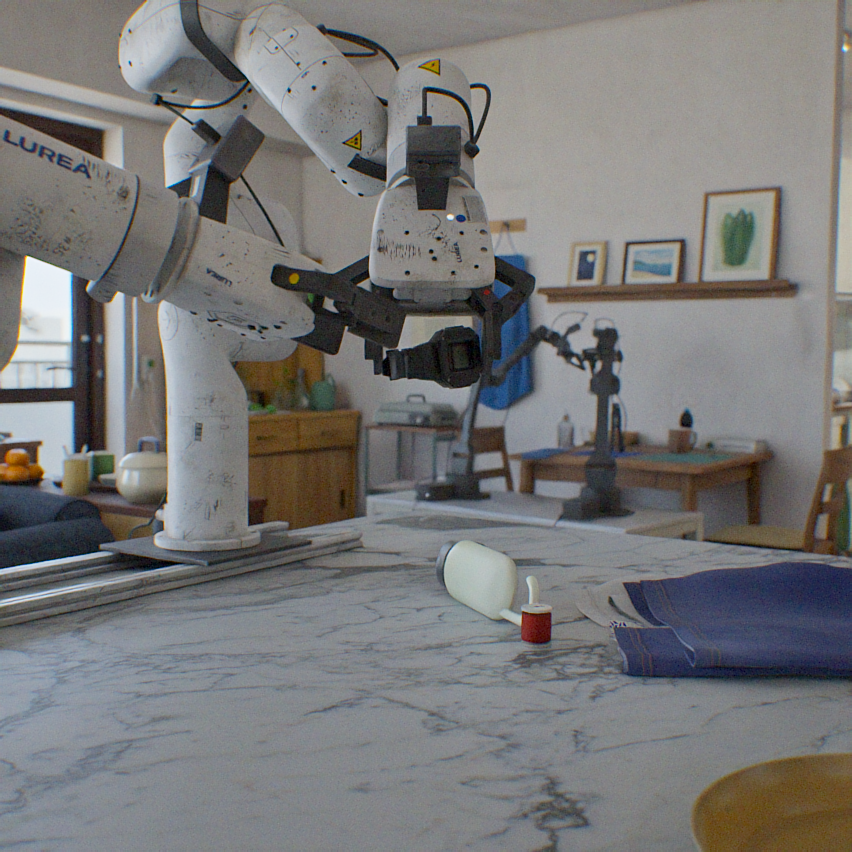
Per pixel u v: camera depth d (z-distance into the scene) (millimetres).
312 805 609
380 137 971
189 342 1249
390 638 975
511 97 4854
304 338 828
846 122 6160
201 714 762
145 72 1173
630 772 663
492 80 4906
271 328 750
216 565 1224
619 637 922
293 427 4979
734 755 693
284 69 954
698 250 4397
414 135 818
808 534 3562
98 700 791
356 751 693
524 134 4825
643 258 4507
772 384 4251
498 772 661
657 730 739
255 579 1228
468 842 564
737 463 3887
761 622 961
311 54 946
